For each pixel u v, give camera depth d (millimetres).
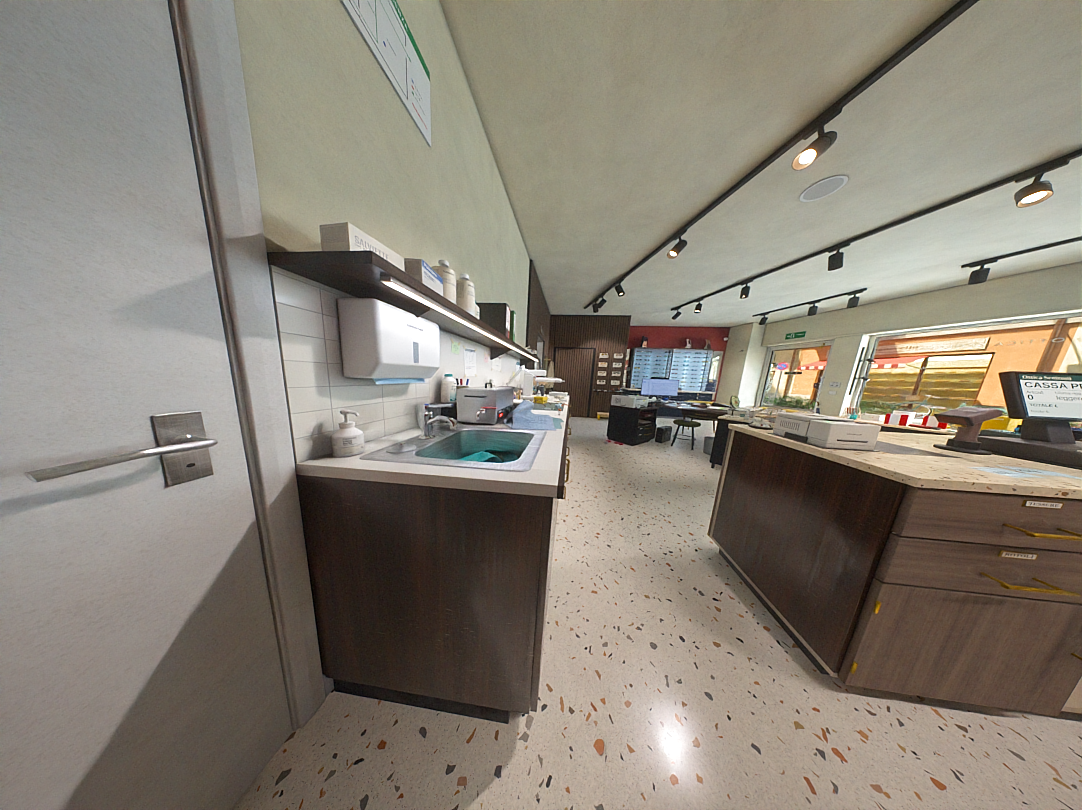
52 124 244
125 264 289
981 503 497
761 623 817
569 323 4722
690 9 801
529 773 490
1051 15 785
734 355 5099
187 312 339
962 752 541
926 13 791
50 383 253
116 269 284
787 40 865
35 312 244
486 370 1509
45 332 249
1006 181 1379
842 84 984
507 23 849
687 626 797
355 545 503
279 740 504
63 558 268
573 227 1980
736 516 1004
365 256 396
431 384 926
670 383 3626
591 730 553
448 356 1035
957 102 1030
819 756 527
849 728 572
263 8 388
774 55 905
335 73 503
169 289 322
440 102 854
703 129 1178
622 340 4670
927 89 990
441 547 480
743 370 4901
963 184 1433
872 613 562
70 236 257
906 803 471
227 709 417
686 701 609
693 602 885
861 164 1330
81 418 271
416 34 716
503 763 501
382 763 495
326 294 512
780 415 867
